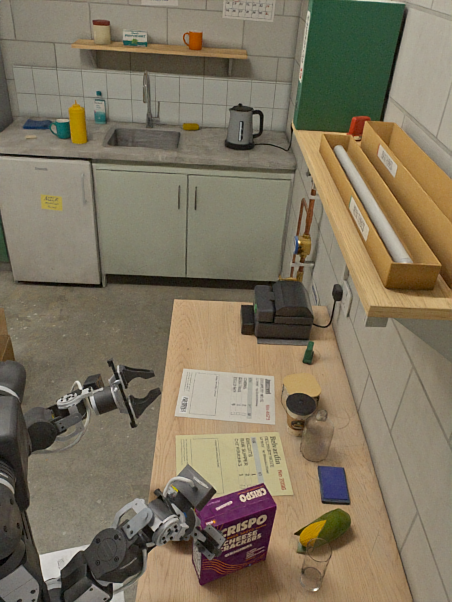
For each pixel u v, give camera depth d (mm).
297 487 1367
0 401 878
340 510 1255
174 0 3022
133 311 3224
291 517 1293
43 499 2119
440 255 859
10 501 784
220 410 1574
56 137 3054
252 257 3294
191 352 1790
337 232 984
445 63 1107
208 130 3352
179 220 3145
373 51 1384
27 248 3208
